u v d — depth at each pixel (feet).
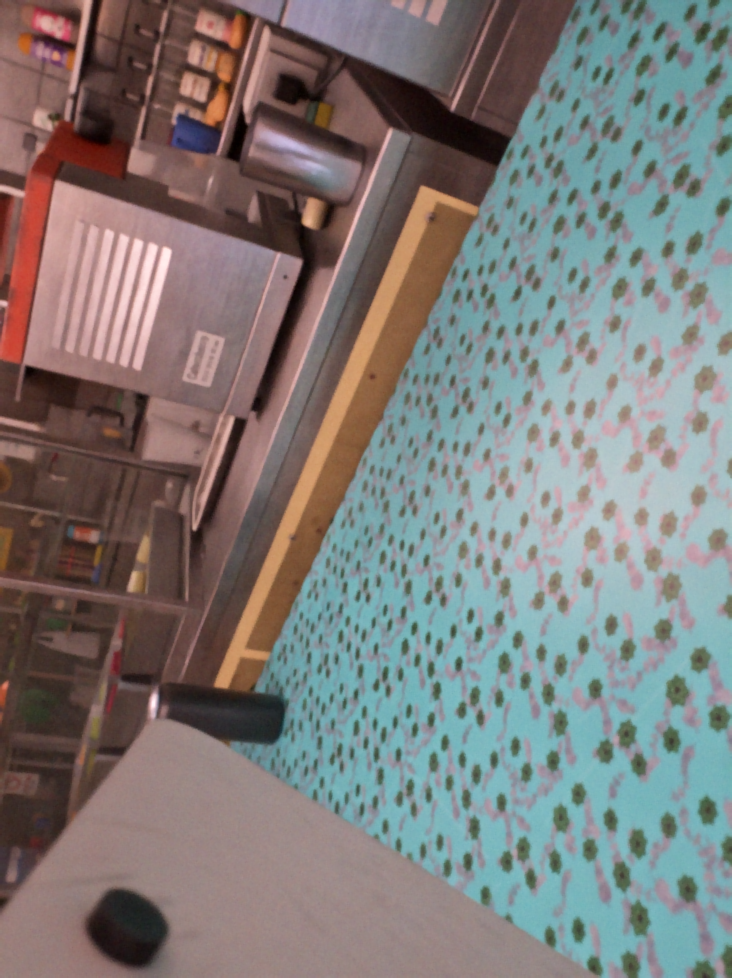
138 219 3.315
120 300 3.506
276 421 3.567
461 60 2.850
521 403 2.168
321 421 3.657
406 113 3.310
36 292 3.428
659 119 1.852
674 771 1.408
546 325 2.131
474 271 2.626
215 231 3.400
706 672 1.389
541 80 2.462
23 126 10.226
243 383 3.846
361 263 3.173
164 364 3.721
